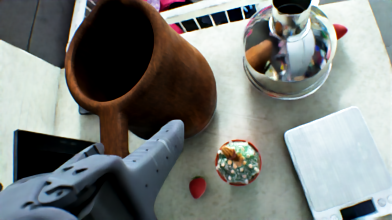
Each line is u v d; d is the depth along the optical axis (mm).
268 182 285
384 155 251
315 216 244
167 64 176
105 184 80
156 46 169
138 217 93
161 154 108
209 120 298
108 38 225
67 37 496
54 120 420
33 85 382
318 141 259
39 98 392
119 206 84
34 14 413
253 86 319
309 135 264
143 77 168
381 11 1029
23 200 66
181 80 202
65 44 488
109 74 252
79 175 70
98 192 75
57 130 414
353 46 290
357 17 296
